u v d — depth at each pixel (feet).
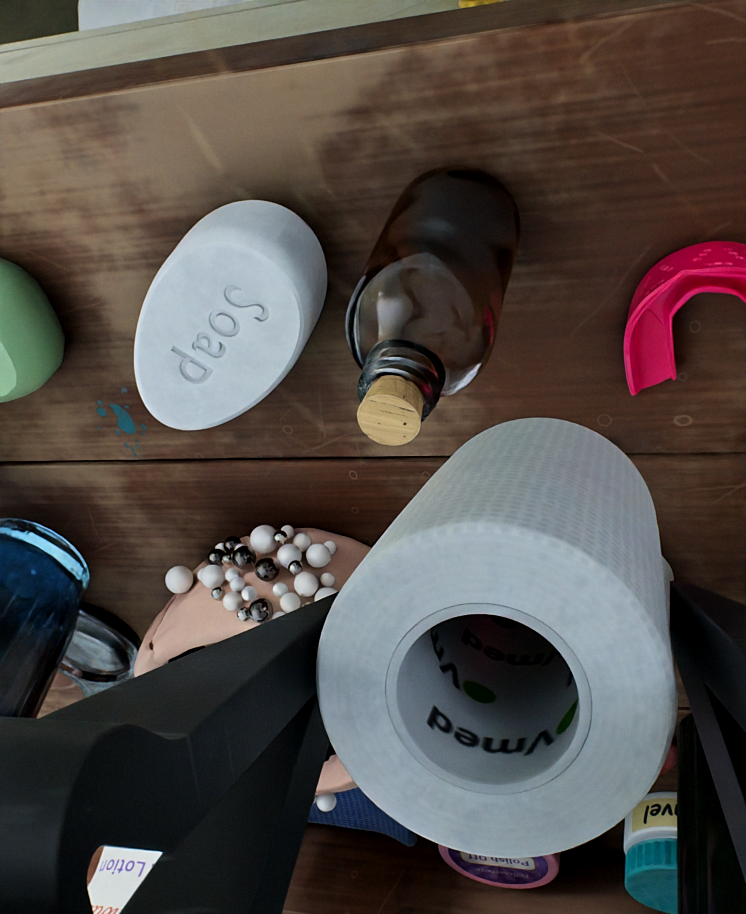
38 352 1.115
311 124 0.928
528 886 1.657
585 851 1.740
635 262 0.946
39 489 1.408
